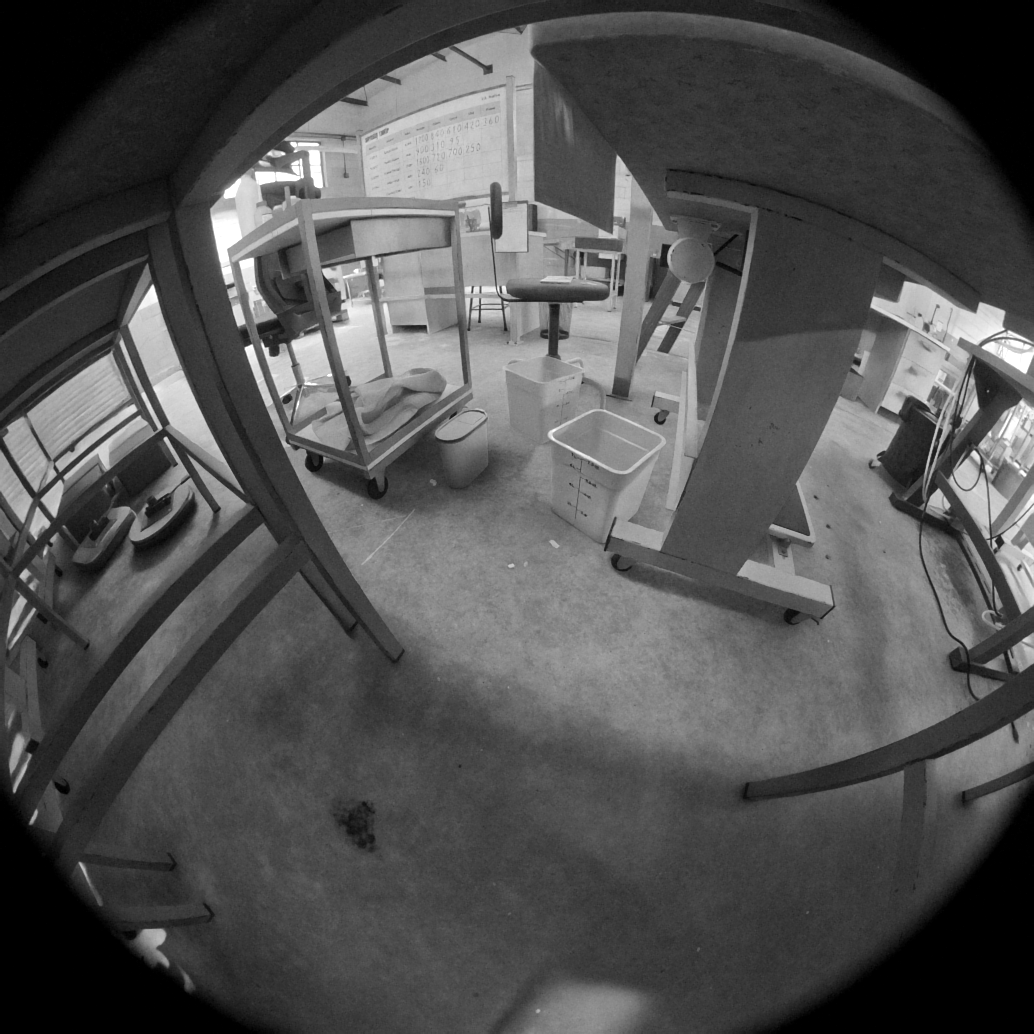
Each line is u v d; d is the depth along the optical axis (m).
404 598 0.681
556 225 4.308
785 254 0.235
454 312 2.545
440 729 0.480
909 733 0.293
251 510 0.364
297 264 0.656
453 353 1.937
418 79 2.819
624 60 0.066
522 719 0.496
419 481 0.981
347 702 0.503
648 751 0.436
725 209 0.360
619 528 0.656
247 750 0.395
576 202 0.202
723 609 0.630
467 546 0.791
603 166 0.231
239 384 0.210
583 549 0.777
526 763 0.438
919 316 1.130
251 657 0.542
